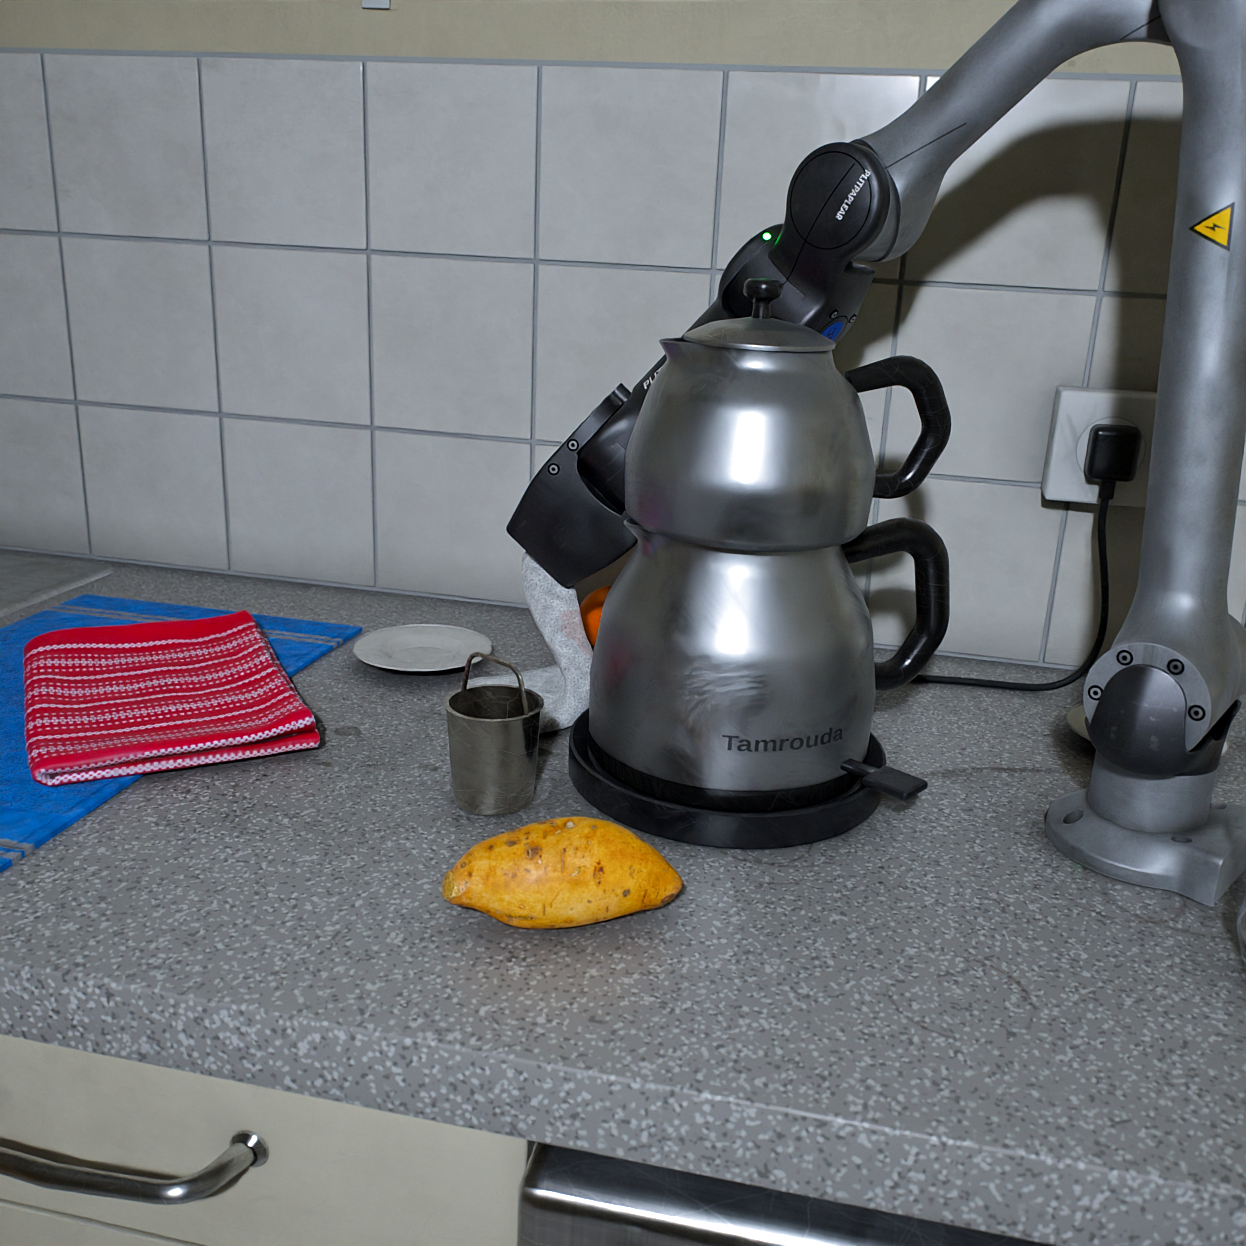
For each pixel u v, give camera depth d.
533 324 1.000
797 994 0.539
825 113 0.904
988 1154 0.453
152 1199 0.552
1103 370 0.915
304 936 0.563
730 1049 0.500
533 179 0.964
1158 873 0.644
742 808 0.669
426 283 1.007
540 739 0.798
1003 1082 0.488
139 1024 0.525
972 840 0.691
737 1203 0.503
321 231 1.014
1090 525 0.951
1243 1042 0.522
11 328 1.103
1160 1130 0.466
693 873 0.638
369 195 0.996
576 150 0.950
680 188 0.942
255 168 1.010
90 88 1.020
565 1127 0.492
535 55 0.943
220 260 1.041
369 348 1.037
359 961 0.546
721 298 0.750
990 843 0.688
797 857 0.661
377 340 1.031
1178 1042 0.520
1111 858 0.655
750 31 0.905
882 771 0.677
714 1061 0.492
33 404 1.122
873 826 0.701
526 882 0.556
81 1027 0.533
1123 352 0.909
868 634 0.695
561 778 0.742
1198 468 0.612
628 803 0.678
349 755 0.759
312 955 0.549
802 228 0.704
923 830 0.700
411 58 0.960
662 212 0.950
